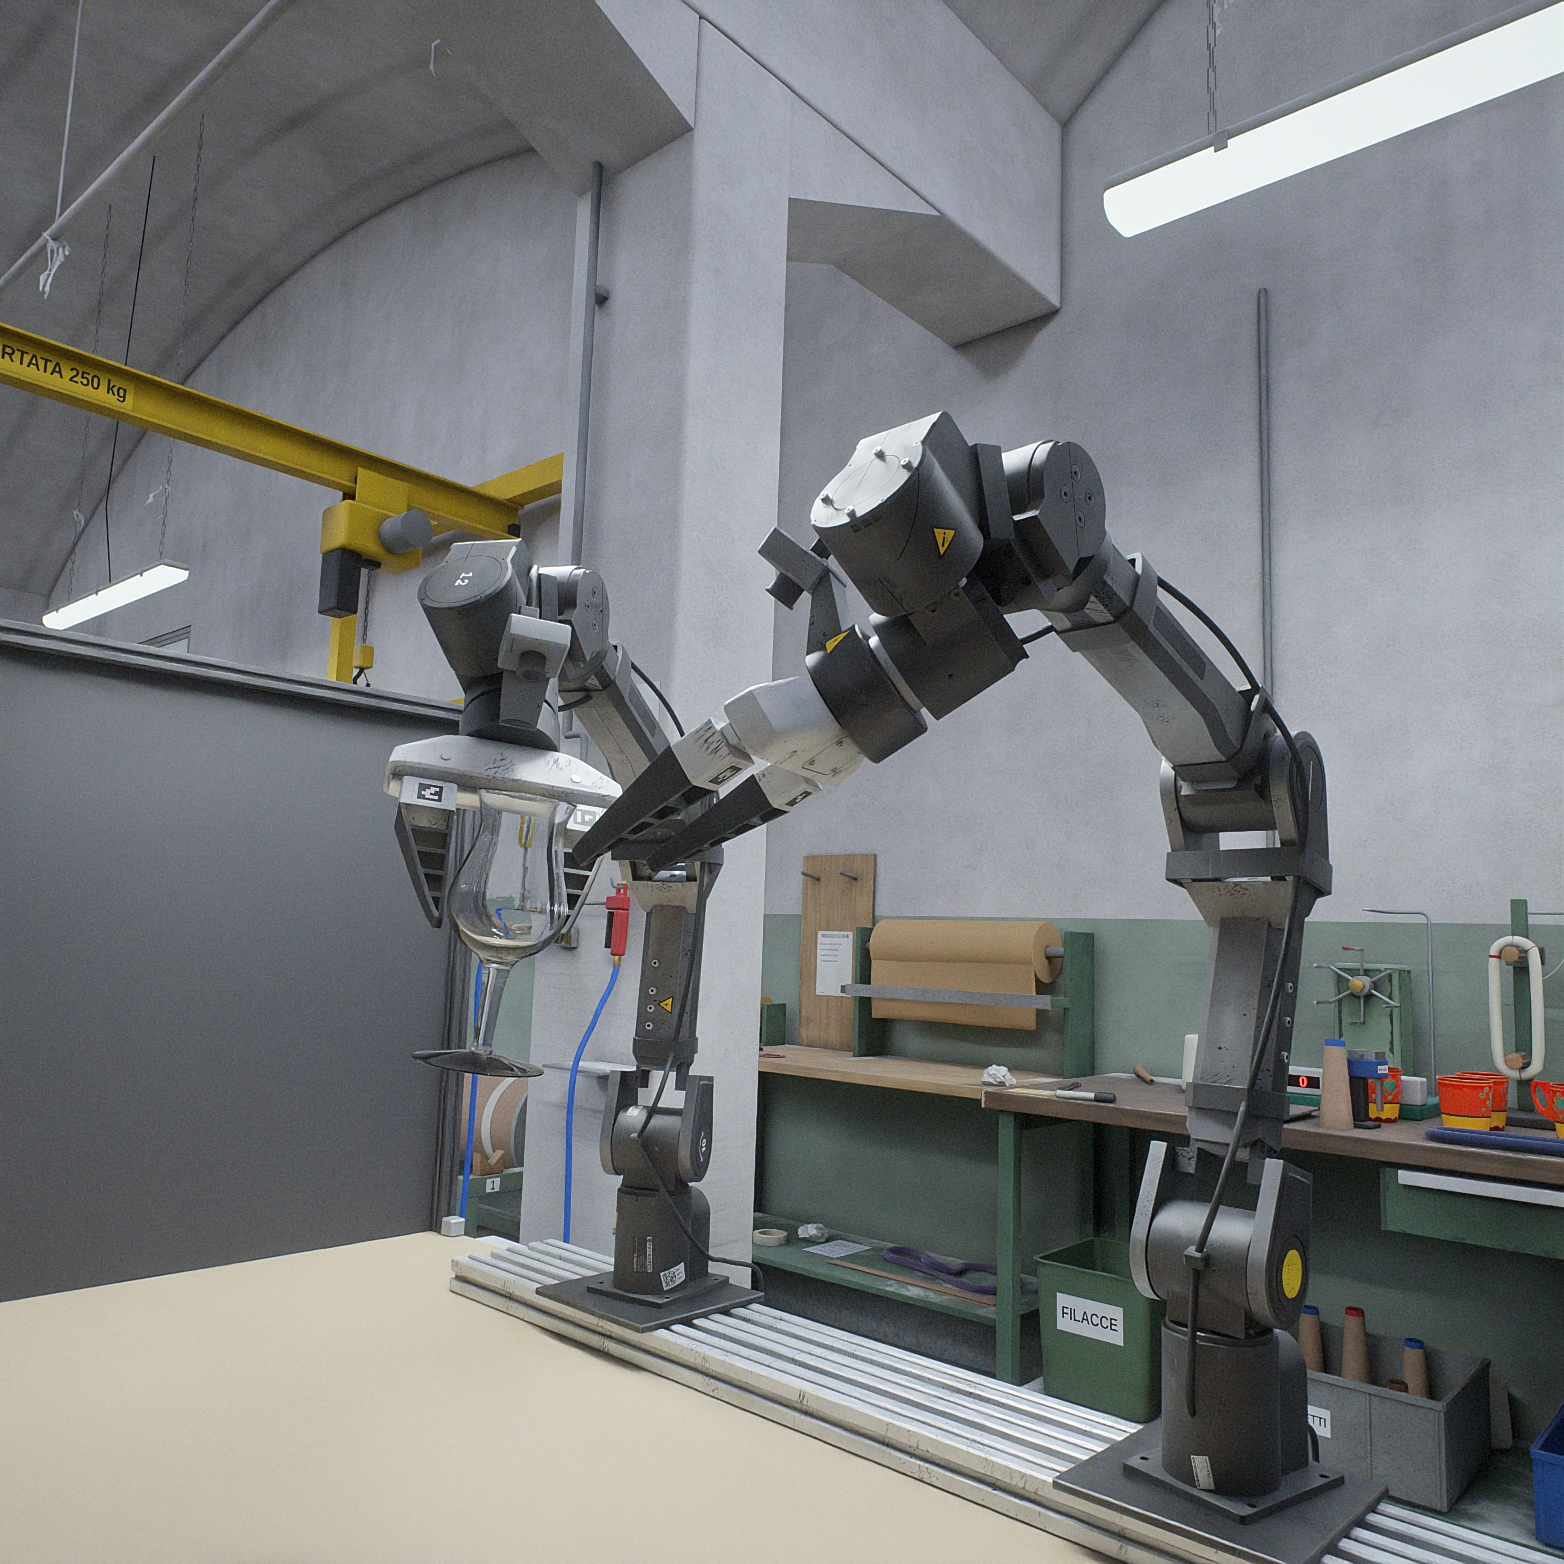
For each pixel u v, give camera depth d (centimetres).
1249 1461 66.7
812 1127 401.9
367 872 133.0
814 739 54.9
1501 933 276.5
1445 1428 224.8
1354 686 303.6
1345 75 322.1
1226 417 333.6
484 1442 80.2
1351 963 280.0
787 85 278.9
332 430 682.5
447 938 139.7
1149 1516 65.2
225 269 733.6
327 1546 66.1
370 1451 78.3
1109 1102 265.3
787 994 415.4
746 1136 249.7
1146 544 345.3
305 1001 127.1
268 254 720.2
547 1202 248.8
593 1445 80.3
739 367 260.6
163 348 800.7
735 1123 247.5
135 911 115.6
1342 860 301.0
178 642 799.6
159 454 851.2
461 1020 138.5
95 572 910.5
